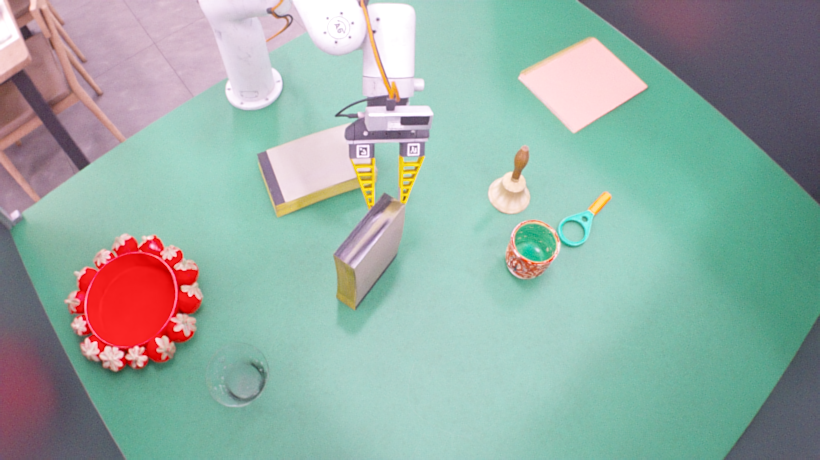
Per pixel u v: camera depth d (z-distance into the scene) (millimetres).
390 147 1132
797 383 839
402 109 755
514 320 974
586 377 930
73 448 666
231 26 974
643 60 1289
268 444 859
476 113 1182
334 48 701
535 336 962
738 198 1115
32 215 1028
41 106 1611
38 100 1586
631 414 901
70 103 1780
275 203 1013
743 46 1067
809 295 1014
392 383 915
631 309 991
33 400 645
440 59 1251
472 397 909
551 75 1230
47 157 2105
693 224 1080
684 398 915
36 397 660
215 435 860
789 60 991
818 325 954
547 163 1130
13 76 1455
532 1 1364
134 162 1095
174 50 2392
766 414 857
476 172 1113
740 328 978
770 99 1086
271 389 901
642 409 905
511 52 1273
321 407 892
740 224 1085
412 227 1050
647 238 1060
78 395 824
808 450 626
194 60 2364
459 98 1199
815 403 716
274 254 1014
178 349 923
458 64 1246
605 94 1214
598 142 1162
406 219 1058
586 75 1237
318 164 1054
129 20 2488
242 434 864
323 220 1050
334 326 957
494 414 897
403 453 863
